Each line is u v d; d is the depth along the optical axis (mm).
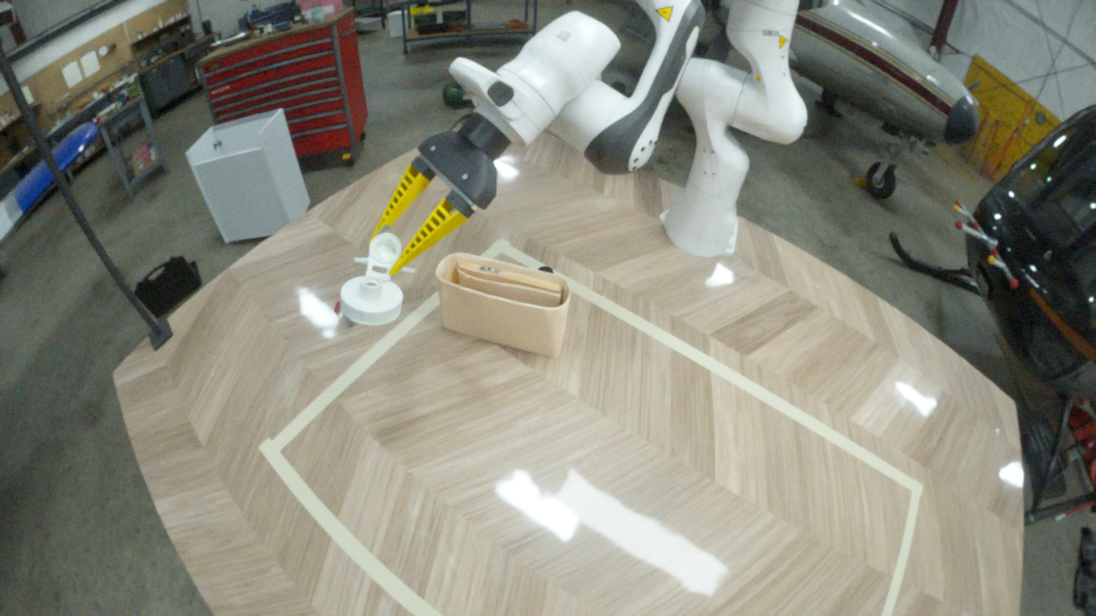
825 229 2521
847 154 3608
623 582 437
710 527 484
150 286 1510
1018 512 388
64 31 1883
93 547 789
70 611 539
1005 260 971
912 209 3027
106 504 949
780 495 509
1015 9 2688
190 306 674
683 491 520
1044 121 3377
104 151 3594
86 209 2492
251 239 2134
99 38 2621
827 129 4050
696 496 515
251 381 583
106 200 2569
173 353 594
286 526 440
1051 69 2698
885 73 2141
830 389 633
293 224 855
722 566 445
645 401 615
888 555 415
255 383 581
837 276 840
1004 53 3457
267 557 404
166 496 417
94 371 1370
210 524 412
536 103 407
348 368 620
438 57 4507
